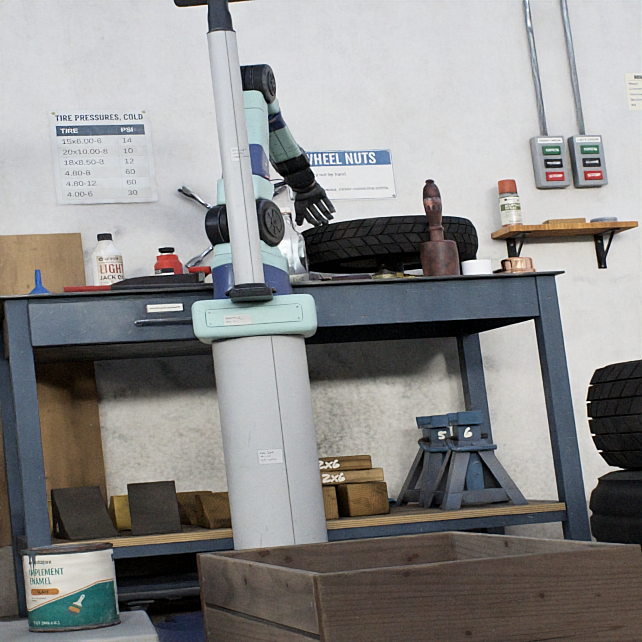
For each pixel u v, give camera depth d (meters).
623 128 4.297
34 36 3.964
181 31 4.053
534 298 3.498
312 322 2.935
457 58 4.217
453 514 3.381
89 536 3.276
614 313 4.209
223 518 3.381
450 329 4.027
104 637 1.813
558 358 3.485
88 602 1.912
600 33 4.324
